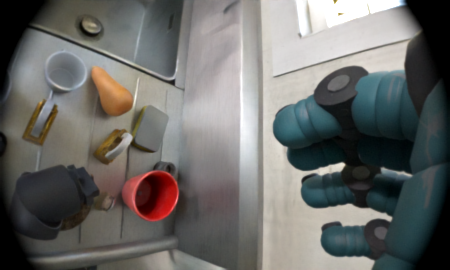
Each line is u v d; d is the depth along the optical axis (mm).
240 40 499
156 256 666
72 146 380
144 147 474
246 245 407
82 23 648
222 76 521
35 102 332
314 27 521
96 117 422
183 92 621
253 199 425
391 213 59
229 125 477
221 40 548
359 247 66
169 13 708
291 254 381
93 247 387
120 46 786
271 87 476
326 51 395
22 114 314
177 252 599
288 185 410
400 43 307
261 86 486
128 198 395
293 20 457
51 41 355
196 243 485
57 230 283
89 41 690
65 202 283
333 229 73
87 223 385
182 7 653
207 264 514
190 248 495
